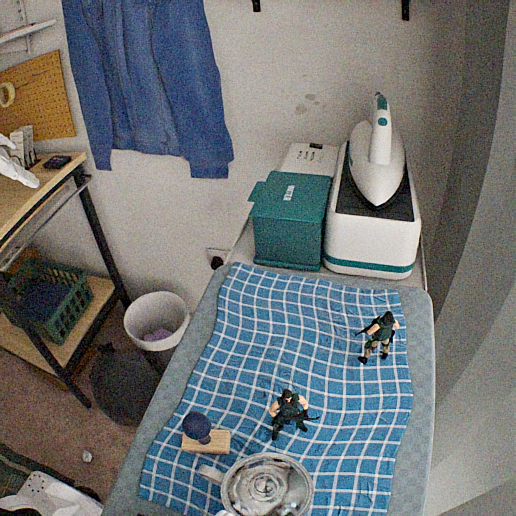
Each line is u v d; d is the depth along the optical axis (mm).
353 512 332
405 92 814
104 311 1455
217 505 351
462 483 425
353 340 531
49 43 926
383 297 589
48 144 1214
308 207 649
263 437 423
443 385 669
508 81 371
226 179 1127
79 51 861
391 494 343
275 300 603
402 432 408
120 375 1113
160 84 906
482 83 515
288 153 833
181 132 979
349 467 381
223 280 648
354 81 836
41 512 659
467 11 518
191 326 572
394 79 802
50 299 1378
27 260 1482
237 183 1126
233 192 1151
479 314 534
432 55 728
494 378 436
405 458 379
